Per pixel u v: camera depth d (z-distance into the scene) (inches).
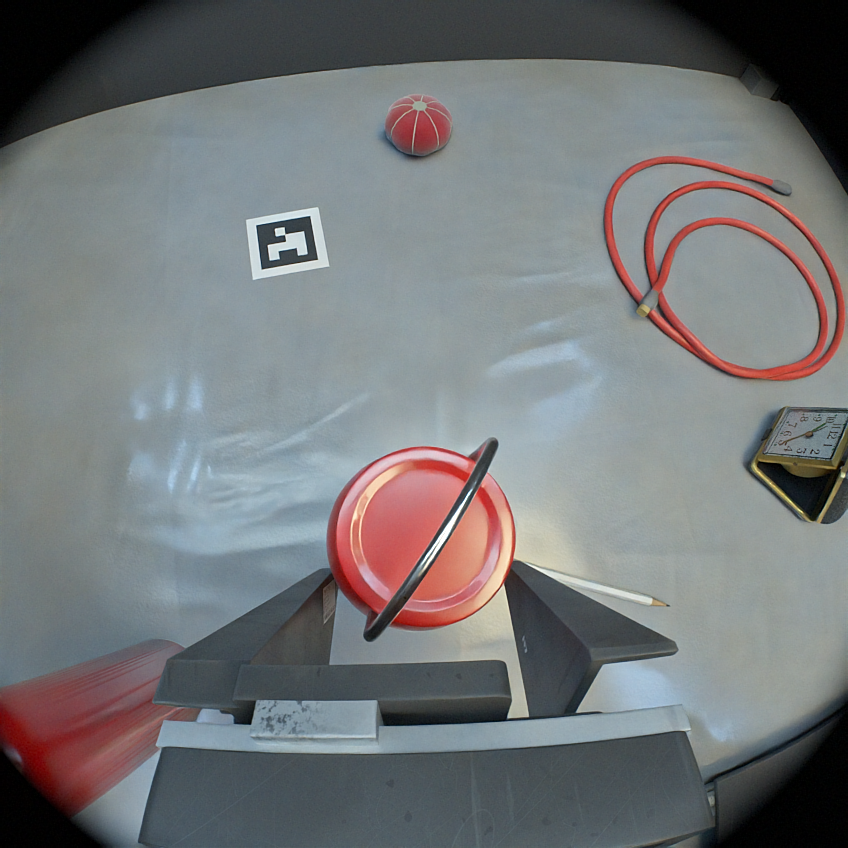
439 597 4.88
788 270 16.86
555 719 3.06
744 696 12.71
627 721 3.00
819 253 17.09
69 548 13.11
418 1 16.00
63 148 17.16
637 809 2.52
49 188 16.56
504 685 3.13
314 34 16.77
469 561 4.99
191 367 14.75
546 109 18.40
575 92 18.82
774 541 14.00
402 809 2.64
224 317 15.25
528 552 13.66
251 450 14.13
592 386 15.12
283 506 13.73
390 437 14.41
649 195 17.40
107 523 13.37
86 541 13.20
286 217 16.37
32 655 12.22
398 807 2.65
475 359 15.20
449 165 17.29
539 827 2.50
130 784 11.46
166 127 17.47
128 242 15.92
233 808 2.65
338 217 16.45
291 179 16.85
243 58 17.17
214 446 14.12
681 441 14.75
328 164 17.09
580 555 13.69
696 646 13.09
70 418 14.15
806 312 16.38
